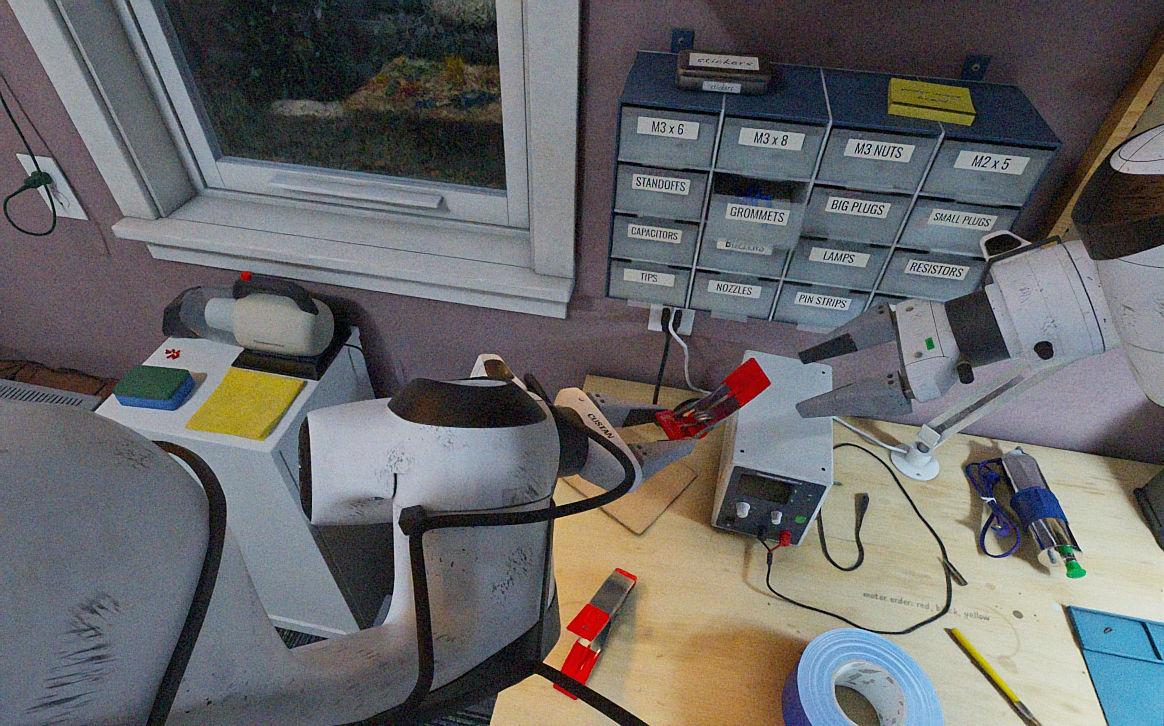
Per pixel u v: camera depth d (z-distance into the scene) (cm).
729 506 85.4
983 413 86.0
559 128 81.8
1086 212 36.7
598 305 102.7
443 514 34.1
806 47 71.2
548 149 84.1
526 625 35.4
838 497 94.6
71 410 18.5
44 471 15.8
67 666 15.2
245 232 105.4
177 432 96.7
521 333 110.4
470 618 33.8
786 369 91.3
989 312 48.8
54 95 95.8
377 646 30.0
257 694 21.1
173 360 107.8
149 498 17.7
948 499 94.8
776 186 76.9
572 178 86.3
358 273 106.5
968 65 68.9
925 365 50.0
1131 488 97.0
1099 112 69.9
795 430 83.1
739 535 89.6
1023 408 99.9
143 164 101.9
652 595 83.0
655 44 74.1
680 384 111.2
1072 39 65.8
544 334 109.5
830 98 65.4
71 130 99.6
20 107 98.5
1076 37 65.6
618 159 68.7
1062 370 93.6
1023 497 90.0
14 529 14.6
